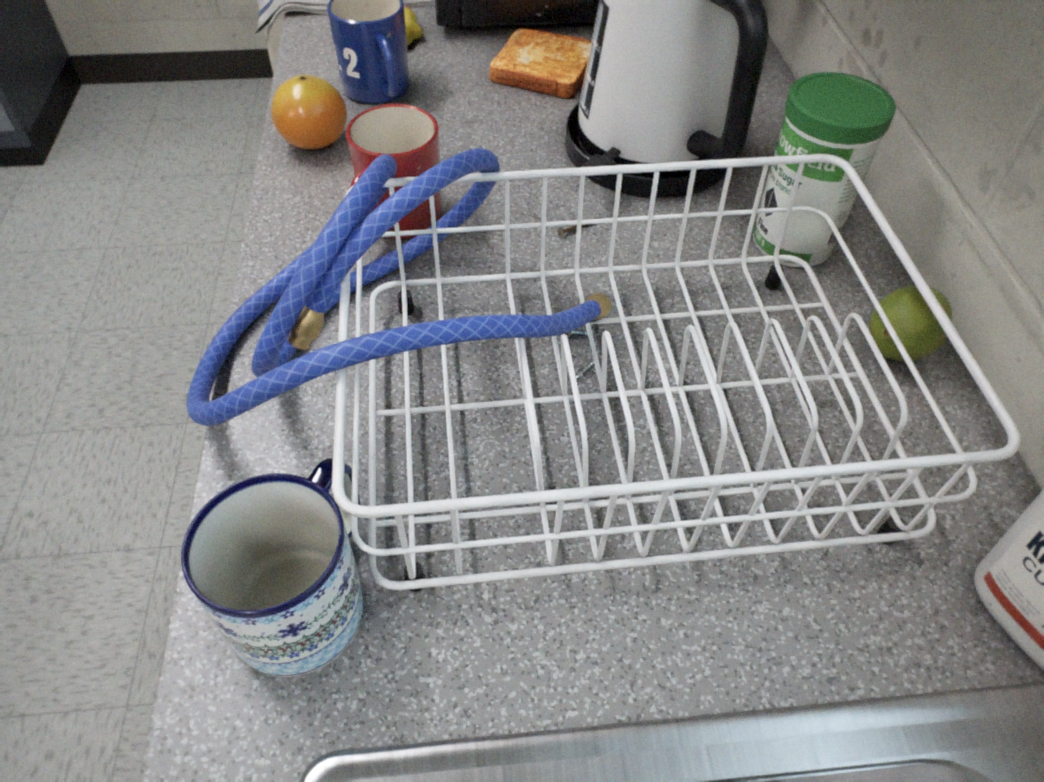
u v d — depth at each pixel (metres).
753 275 0.739
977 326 0.658
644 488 0.443
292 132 0.811
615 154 0.789
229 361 0.663
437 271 0.685
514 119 0.898
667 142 0.776
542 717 0.485
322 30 1.022
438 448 0.610
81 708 1.368
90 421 1.757
